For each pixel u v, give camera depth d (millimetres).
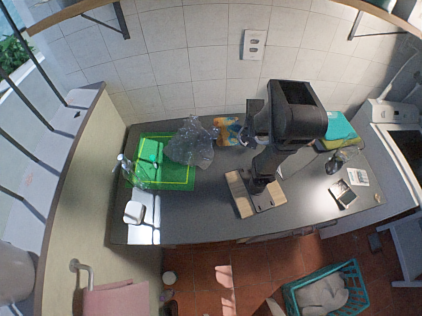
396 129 650
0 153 992
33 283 213
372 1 205
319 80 683
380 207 649
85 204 479
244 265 1172
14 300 160
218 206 591
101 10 381
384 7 200
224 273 1148
